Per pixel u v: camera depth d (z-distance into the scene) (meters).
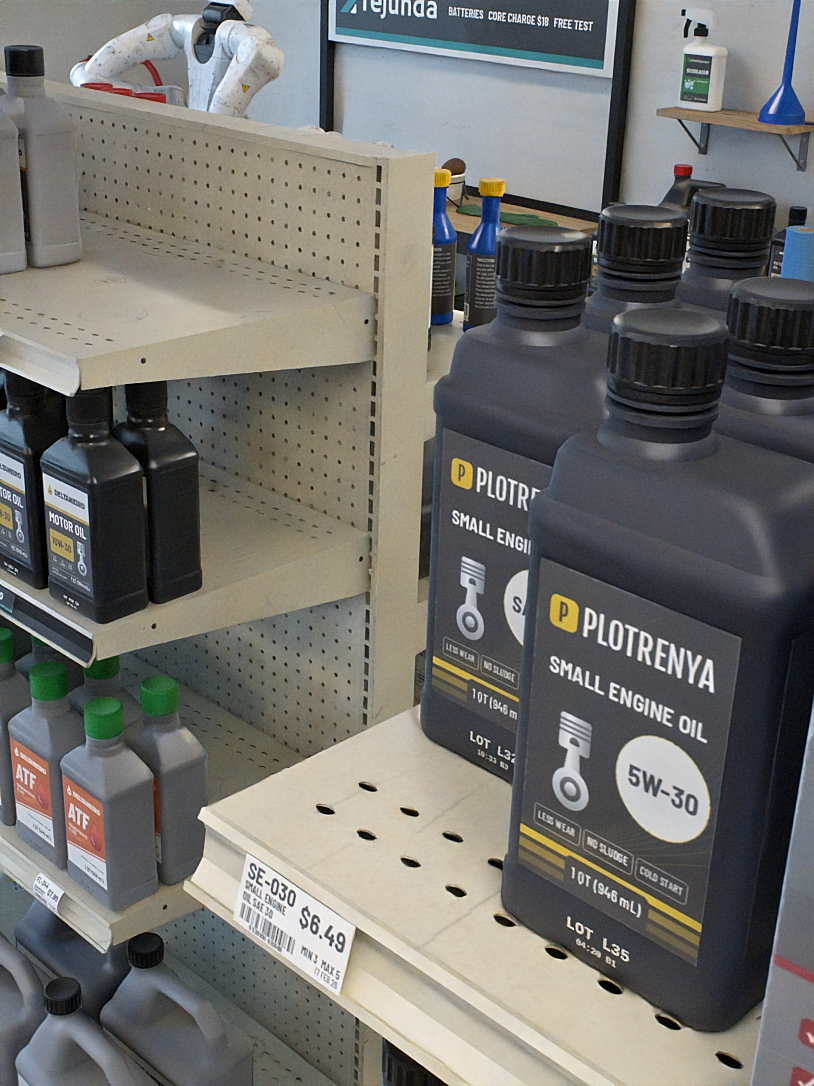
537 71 4.357
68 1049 1.961
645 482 0.475
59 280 1.743
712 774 0.478
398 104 4.781
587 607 0.497
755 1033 0.517
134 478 1.569
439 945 0.555
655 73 4.076
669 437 0.481
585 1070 0.498
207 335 1.570
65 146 1.762
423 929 0.563
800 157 3.832
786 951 0.431
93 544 1.566
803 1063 0.439
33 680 1.766
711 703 0.471
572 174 4.366
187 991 2.021
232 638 2.139
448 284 2.071
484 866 0.600
